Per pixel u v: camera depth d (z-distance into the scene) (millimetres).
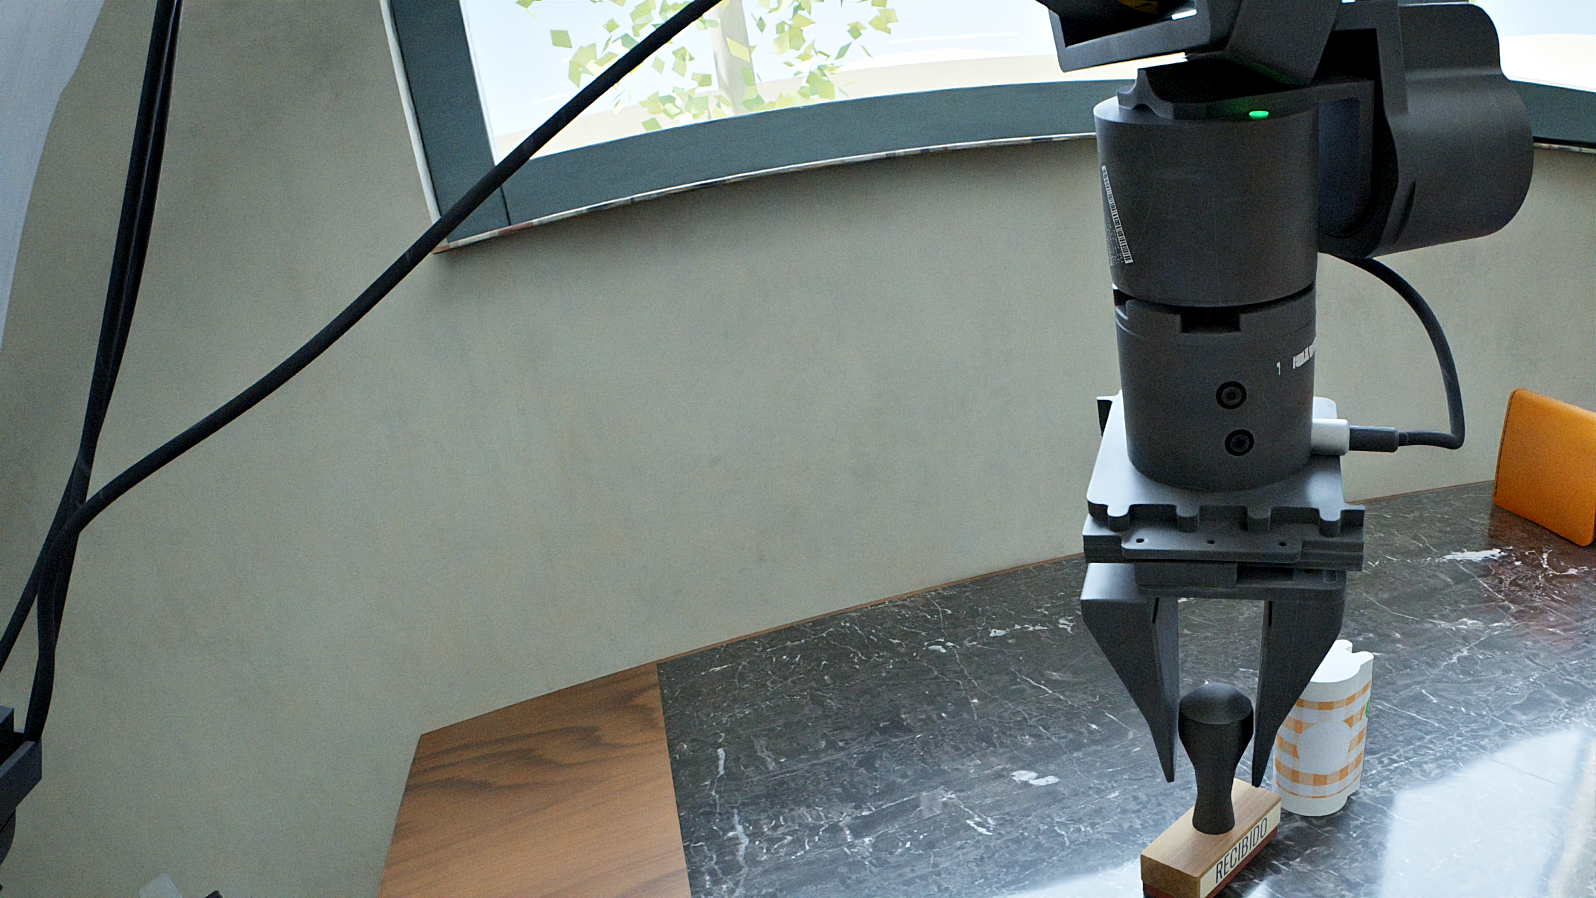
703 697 518
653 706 519
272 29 307
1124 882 371
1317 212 226
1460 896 349
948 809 416
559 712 528
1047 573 602
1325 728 366
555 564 522
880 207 473
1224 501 274
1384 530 626
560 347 456
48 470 369
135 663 445
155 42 138
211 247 353
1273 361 246
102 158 302
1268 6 169
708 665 548
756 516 552
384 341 417
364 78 340
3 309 142
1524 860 361
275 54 314
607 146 428
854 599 605
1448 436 272
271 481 430
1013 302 530
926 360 533
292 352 400
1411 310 615
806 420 530
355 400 427
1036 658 514
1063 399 576
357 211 375
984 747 451
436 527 483
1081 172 495
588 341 460
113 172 309
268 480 429
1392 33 196
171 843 509
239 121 325
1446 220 236
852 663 530
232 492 424
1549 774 402
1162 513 279
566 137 6031
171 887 364
